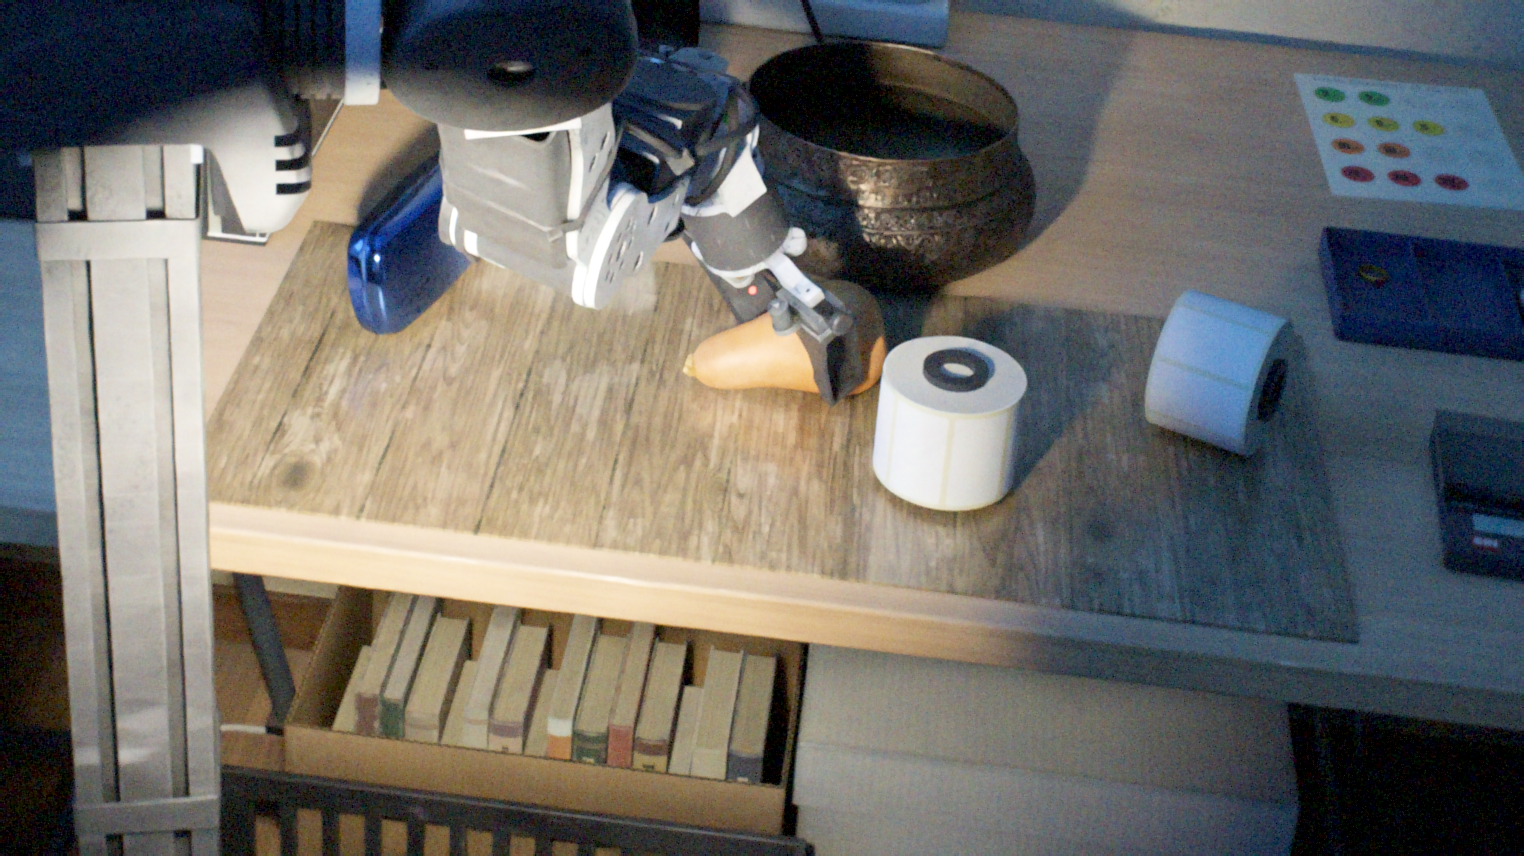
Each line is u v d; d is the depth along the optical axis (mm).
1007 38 2020
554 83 994
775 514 1423
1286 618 1373
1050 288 1674
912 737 1969
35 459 1422
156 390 1041
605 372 1540
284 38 950
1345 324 1635
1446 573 1425
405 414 1484
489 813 1966
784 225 1442
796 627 1367
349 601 2176
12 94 934
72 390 1024
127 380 1026
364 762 1993
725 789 1968
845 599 1364
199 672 1099
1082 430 1522
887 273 1611
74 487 1045
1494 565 1417
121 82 939
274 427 1463
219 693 2415
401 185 1586
